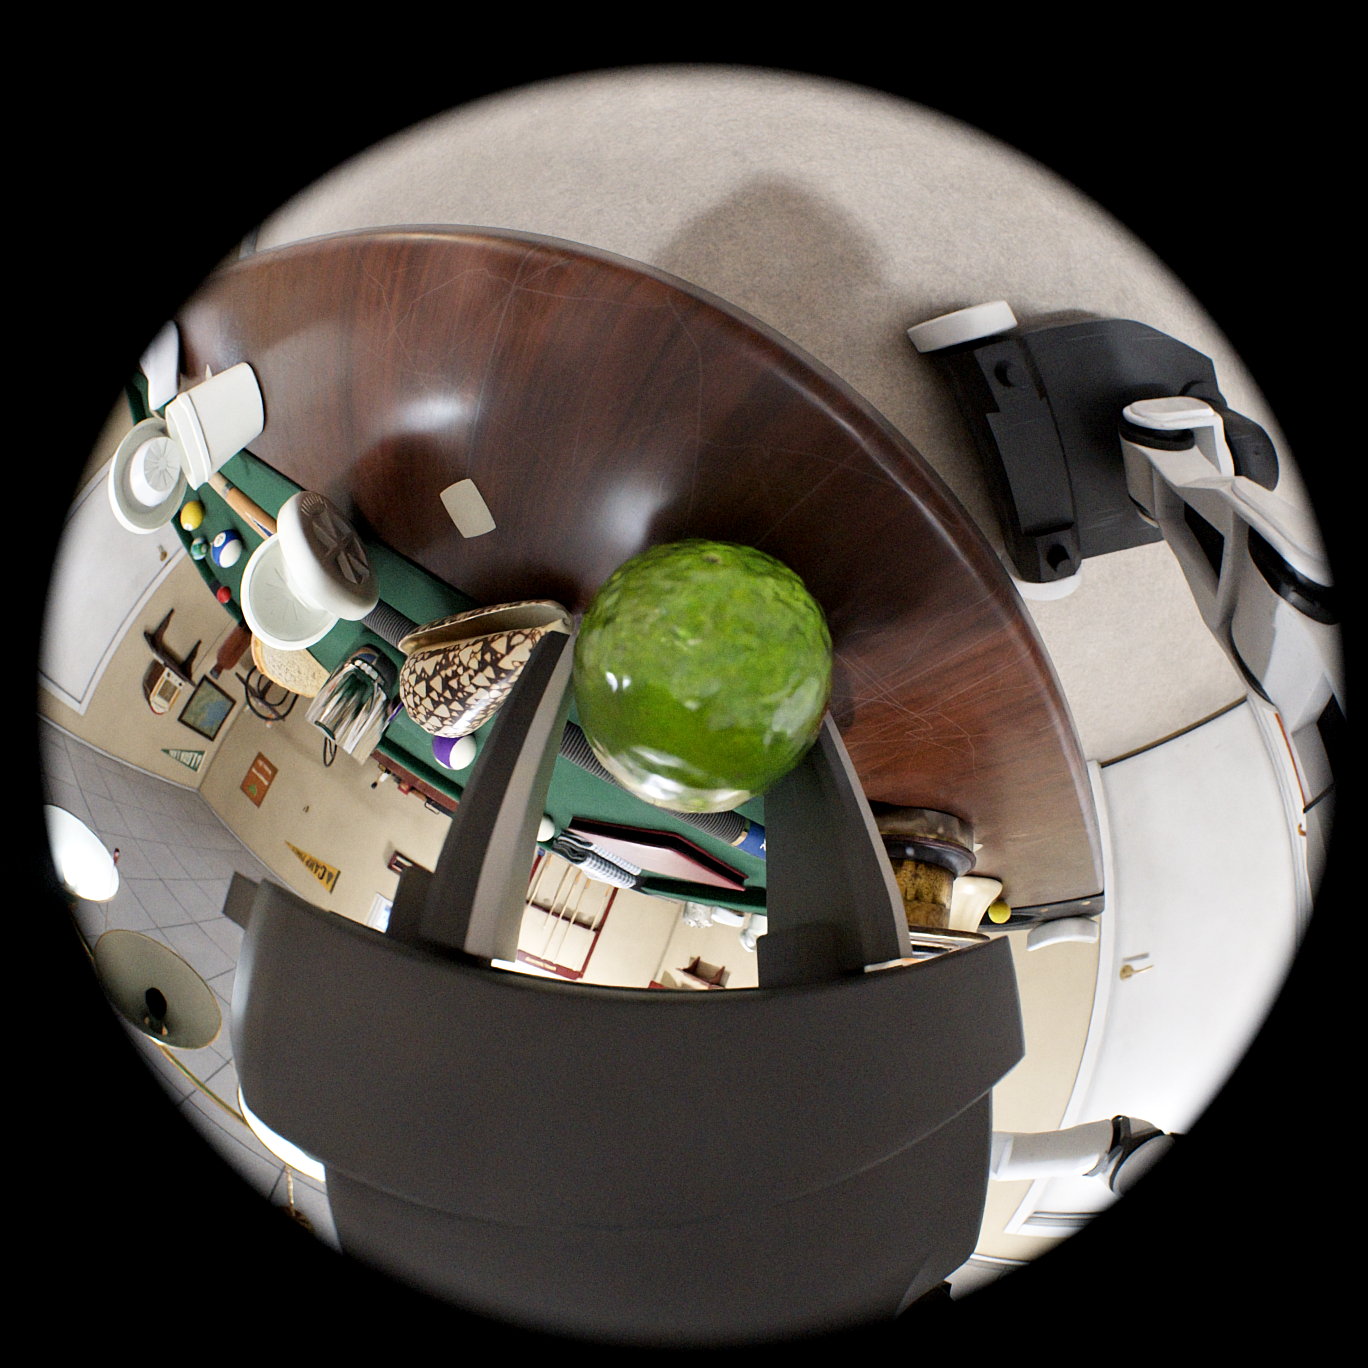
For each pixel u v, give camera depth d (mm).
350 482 75
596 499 69
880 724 98
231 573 370
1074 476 318
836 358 460
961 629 64
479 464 66
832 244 250
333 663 466
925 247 182
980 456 443
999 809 111
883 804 136
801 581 54
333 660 448
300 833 1722
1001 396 278
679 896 824
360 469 70
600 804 456
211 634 1049
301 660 477
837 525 58
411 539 93
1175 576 342
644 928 2949
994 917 204
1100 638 623
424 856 2272
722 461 55
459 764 372
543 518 76
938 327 254
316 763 1981
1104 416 199
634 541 76
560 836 783
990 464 409
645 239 305
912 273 245
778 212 213
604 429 55
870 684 87
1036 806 101
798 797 73
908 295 290
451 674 100
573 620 97
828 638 54
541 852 1081
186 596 701
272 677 424
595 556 82
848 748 113
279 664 426
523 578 96
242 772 1504
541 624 107
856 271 286
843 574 66
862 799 65
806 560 67
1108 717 779
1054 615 668
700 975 2380
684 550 51
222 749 1404
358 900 1833
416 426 58
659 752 50
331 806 1961
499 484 70
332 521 76
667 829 448
